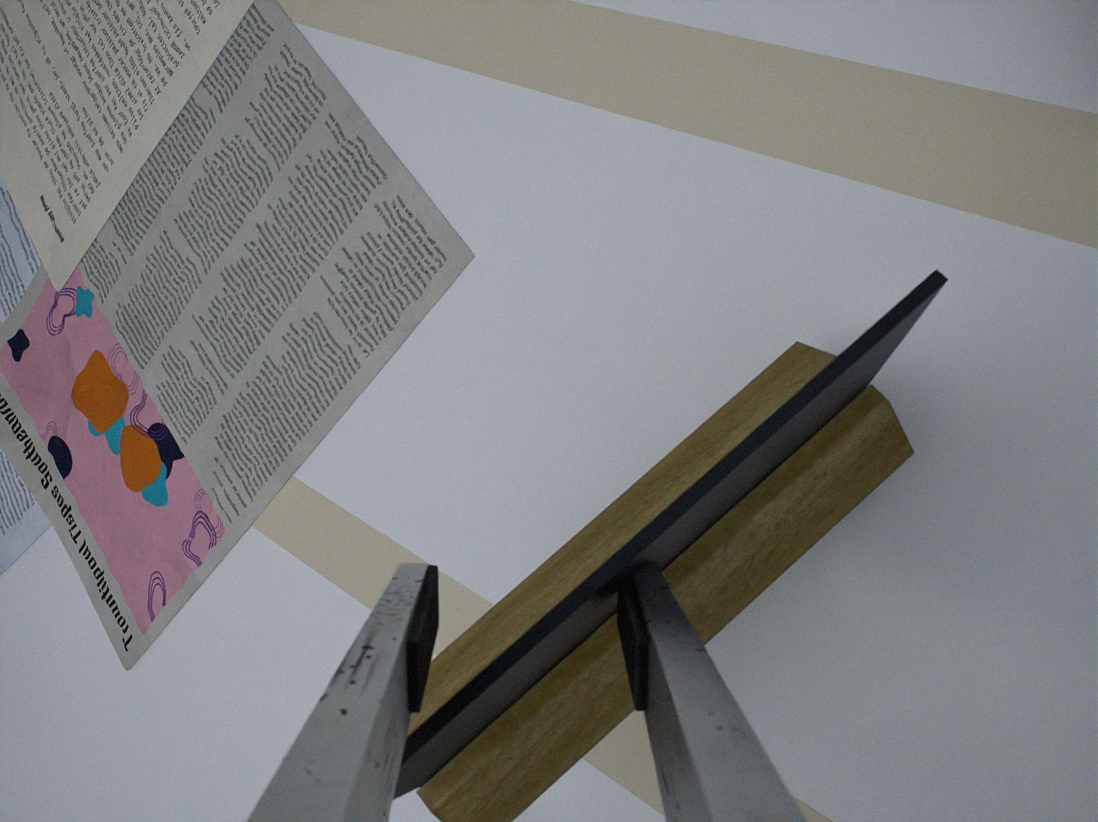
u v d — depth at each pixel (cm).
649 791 29.8
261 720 39.7
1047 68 23.4
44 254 47.6
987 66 24.2
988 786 24.5
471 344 33.3
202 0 40.7
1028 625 23.9
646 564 17.5
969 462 24.6
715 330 28.3
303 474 38.1
